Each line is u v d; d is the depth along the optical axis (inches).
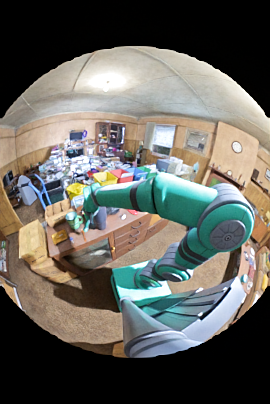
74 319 12.28
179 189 5.27
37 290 15.31
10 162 40.28
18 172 67.04
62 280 26.80
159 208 6.09
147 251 52.32
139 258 48.26
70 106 61.25
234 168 63.66
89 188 12.13
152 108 89.57
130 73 20.07
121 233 31.02
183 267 7.19
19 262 20.49
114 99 66.56
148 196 6.18
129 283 17.31
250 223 2.37
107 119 124.59
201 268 41.52
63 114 75.01
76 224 23.66
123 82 32.09
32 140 64.57
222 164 74.67
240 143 45.16
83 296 25.58
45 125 66.54
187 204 5.09
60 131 90.74
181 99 46.31
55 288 22.94
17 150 50.39
